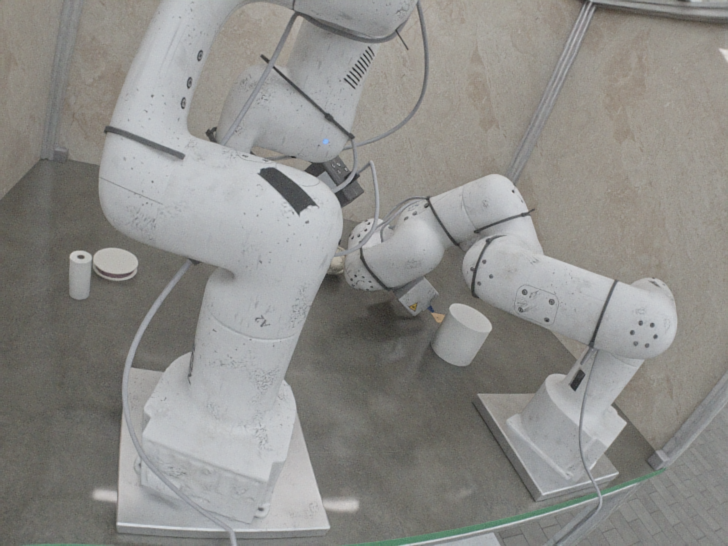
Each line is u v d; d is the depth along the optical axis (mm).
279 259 279
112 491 328
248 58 870
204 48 277
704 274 704
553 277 475
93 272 575
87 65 755
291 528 360
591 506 766
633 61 893
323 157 433
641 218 853
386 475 483
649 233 830
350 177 481
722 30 693
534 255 496
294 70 387
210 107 899
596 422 561
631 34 898
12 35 510
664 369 748
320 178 547
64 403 379
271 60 338
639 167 868
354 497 439
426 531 429
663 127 816
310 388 565
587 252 974
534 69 1082
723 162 685
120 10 723
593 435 532
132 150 245
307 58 379
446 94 1053
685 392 696
